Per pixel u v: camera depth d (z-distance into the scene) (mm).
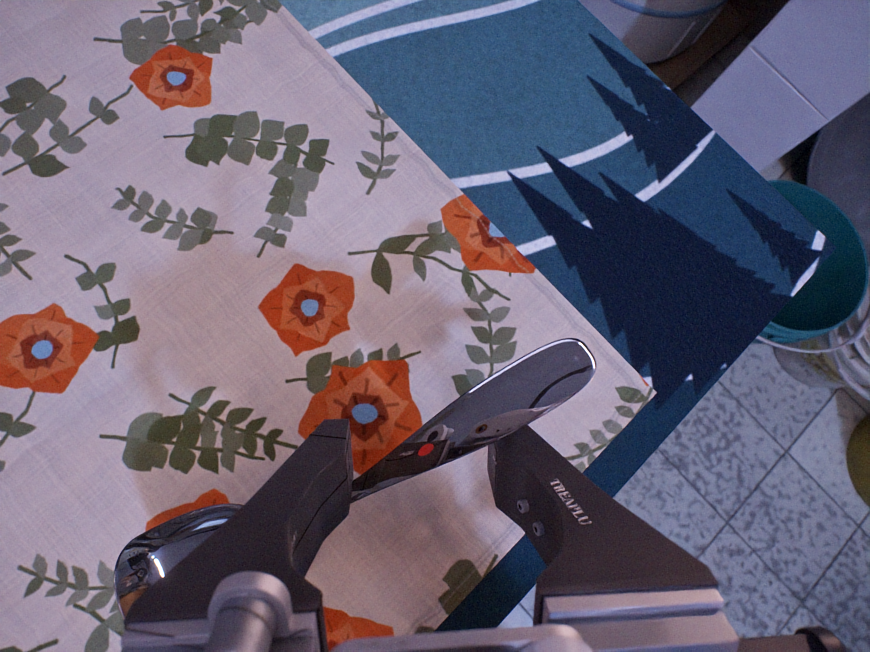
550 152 342
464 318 310
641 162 348
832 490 1079
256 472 278
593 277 325
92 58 320
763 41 670
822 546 1051
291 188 316
